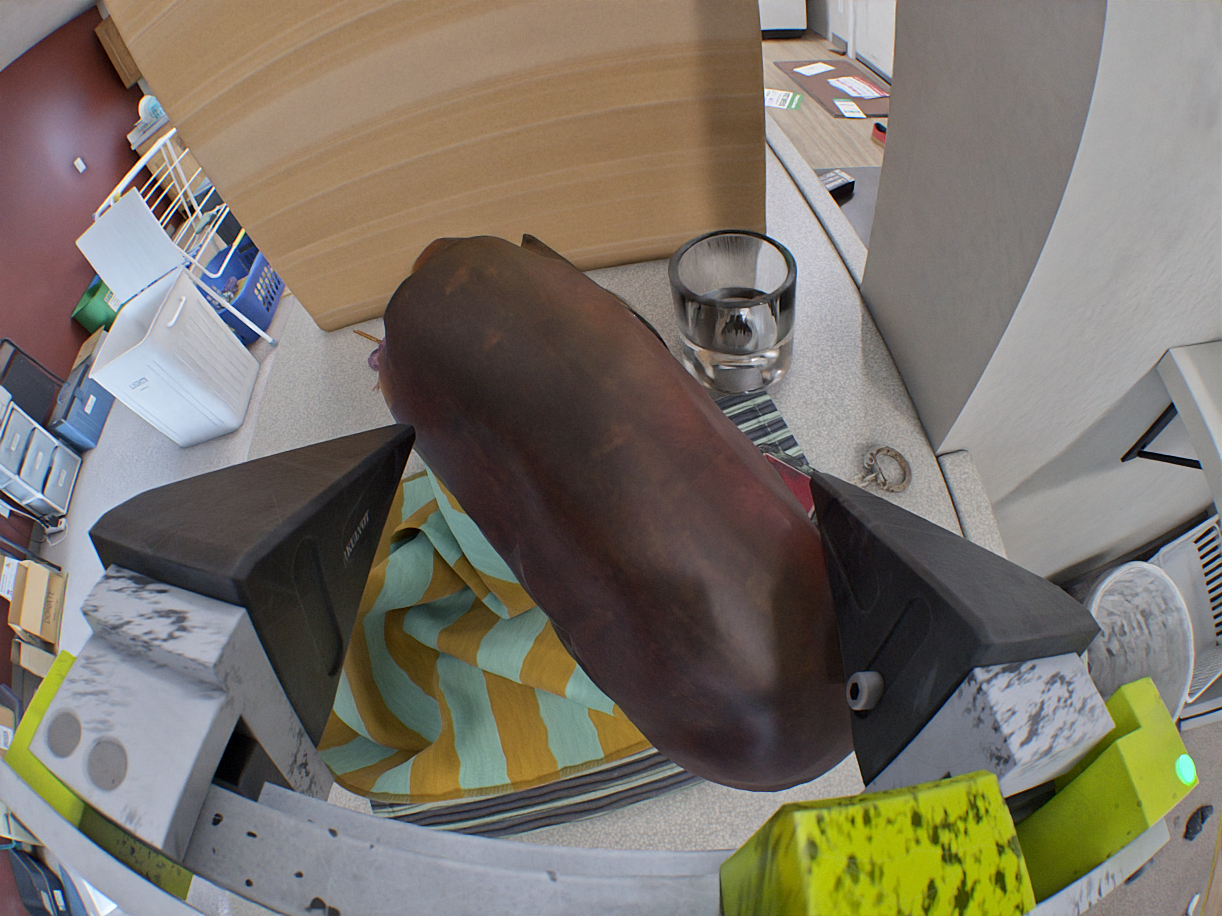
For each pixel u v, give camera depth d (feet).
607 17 0.599
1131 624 2.106
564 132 0.780
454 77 0.669
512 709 0.643
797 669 0.270
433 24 0.580
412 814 0.614
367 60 0.613
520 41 0.627
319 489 0.212
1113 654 2.291
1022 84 0.305
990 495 0.952
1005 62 0.311
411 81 0.663
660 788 0.591
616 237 0.987
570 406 0.291
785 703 0.273
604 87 0.709
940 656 0.182
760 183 0.872
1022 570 0.212
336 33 0.556
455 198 0.880
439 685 0.640
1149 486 1.215
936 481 0.720
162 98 0.536
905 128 0.570
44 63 3.653
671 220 0.953
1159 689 1.631
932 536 0.248
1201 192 0.248
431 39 0.603
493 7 0.570
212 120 0.622
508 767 0.591
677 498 0.282
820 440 0.792
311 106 0.661
